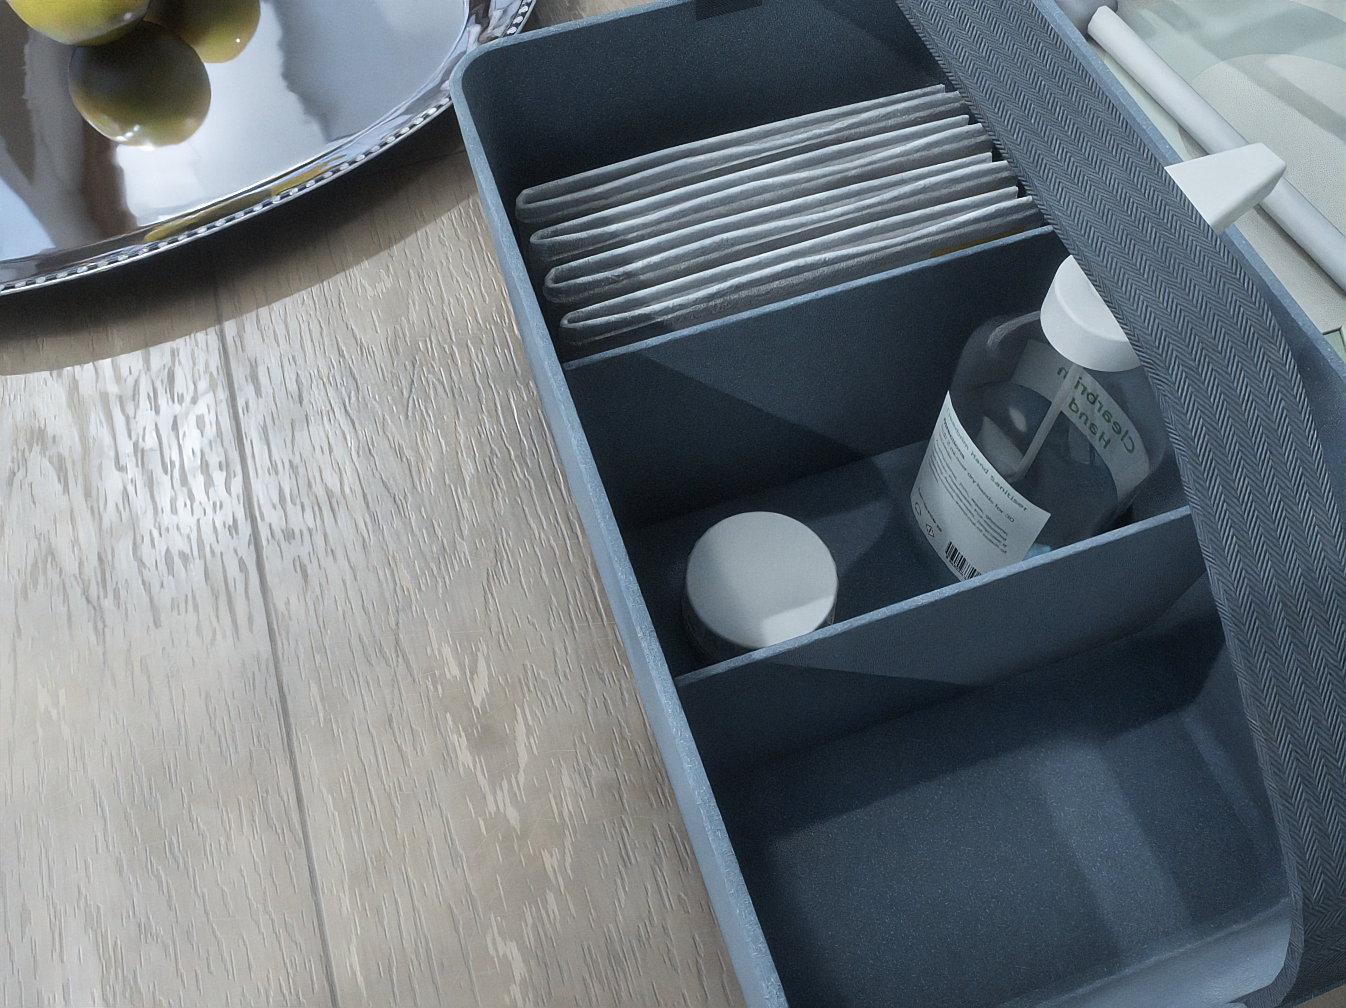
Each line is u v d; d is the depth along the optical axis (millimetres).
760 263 348
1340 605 173
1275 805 174
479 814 369
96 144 530
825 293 325
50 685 395
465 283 484
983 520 338
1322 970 184
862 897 350
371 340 470
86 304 483
